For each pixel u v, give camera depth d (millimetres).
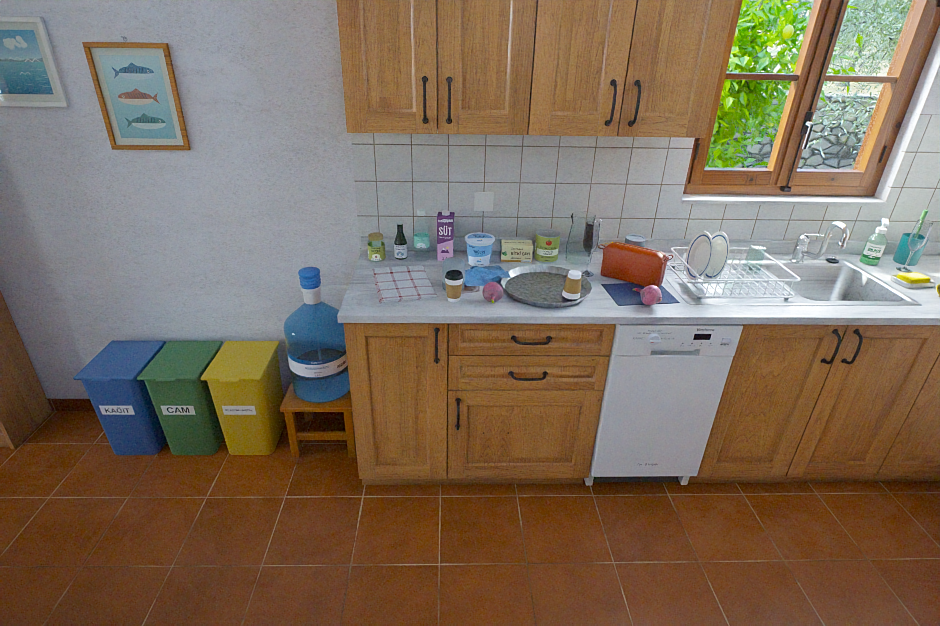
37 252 2360
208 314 2525
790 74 2145
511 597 1911
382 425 2125
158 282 2442
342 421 2731
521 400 2080
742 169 2331
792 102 2189
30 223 2298
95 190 2237
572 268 2233
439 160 2212
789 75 2146
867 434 2205
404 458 2210
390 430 2137
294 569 1993
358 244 2377
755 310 1931
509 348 1966
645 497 2326
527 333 1943
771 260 2342
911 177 2289
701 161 2295
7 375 2467
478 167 2229
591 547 2099
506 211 2321
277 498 2286
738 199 2317
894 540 2148
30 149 2153
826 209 2349
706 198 2321
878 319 1903
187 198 2262
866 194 2393
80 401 2734
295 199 2275
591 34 1709
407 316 1854
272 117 2117
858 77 2154
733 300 1994
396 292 1993
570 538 2134
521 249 2251
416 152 2194
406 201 2290
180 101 2081
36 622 1799
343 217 2317
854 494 2358
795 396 2111
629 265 2077
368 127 1827
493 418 2120
